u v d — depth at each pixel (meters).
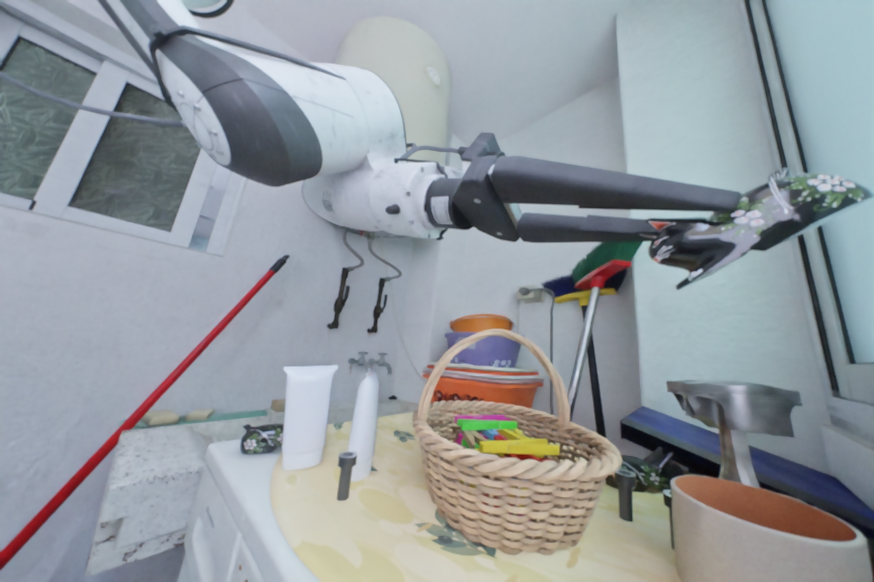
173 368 0.727
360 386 0.322
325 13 0.922
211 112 0.175
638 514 0.269
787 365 0.480
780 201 0.141
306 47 1.030
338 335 1.063
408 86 0.824
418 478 0.320
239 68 0.169
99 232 0.657
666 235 0.166
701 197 0.151
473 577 0.181
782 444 0.463
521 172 0.174
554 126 1.214
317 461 0.337
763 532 0.147
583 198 0.176
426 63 0.878
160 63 0.181
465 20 0.920
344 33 0.977
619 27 0.857
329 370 0.364
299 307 0.969
